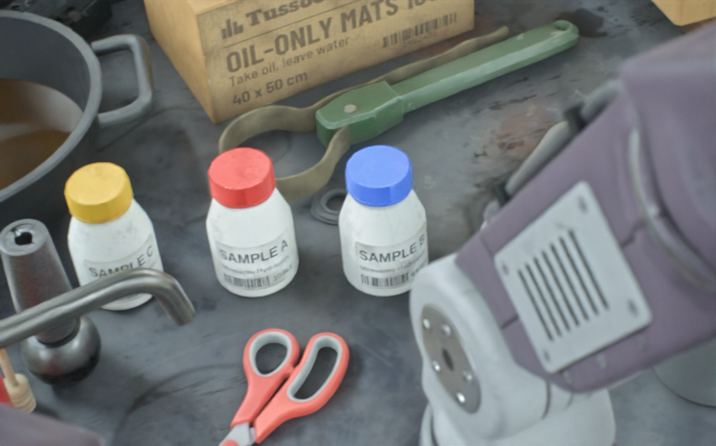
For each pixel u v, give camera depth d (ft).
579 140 1.063
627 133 0.976
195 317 3.258
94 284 2.510
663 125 0.905
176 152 3.698
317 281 3.316
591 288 1.127
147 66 3.555
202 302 3.292
